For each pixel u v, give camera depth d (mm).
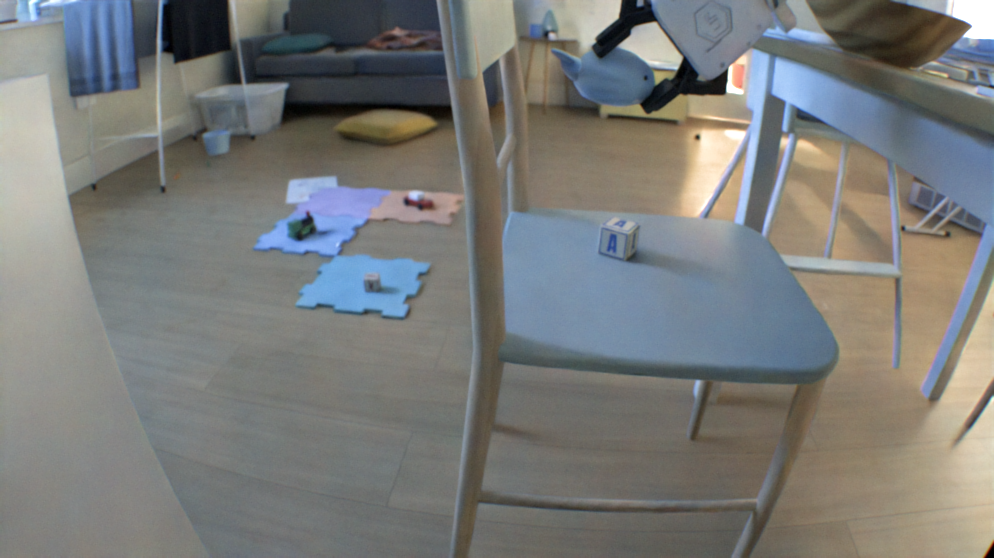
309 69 3332
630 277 633
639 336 522
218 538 732
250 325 1308
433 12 3578
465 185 451
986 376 1054
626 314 558
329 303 1403
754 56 1269
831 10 600
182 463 869
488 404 536
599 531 796
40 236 193
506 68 728
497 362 514
